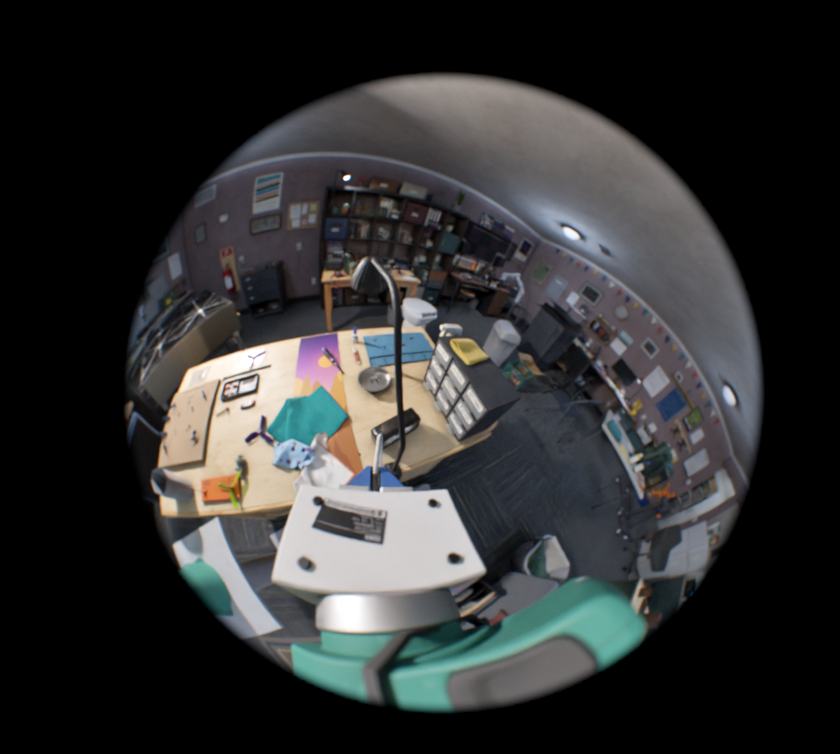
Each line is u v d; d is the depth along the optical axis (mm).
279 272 1386
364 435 475
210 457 195
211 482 159
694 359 862
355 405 524
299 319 1835
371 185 1032
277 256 1291
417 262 2406
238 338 673
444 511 85
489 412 427
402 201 1461
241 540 371
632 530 1249
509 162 609
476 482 1336
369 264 242
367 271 249
